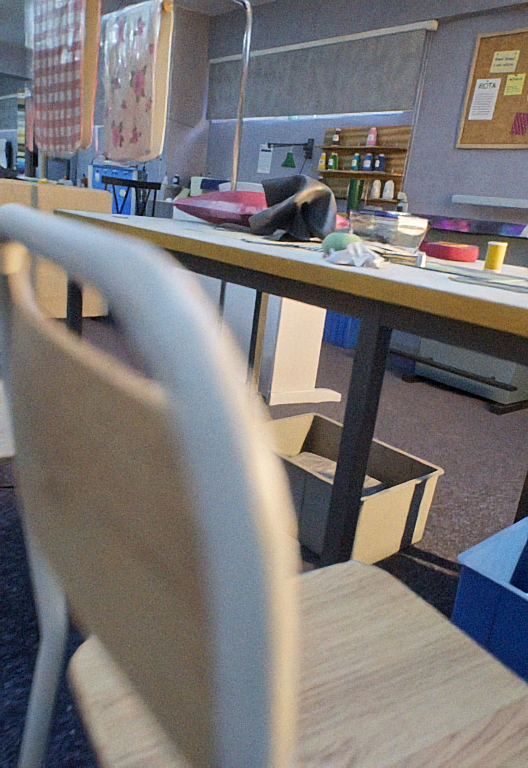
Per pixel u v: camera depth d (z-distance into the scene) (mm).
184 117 5209
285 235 1387
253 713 158
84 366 234
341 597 657
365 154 4053
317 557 1555
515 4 3133
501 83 3291
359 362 892
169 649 201
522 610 1125
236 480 145
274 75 4600
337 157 4197
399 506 1547
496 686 555
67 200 3544
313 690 525
